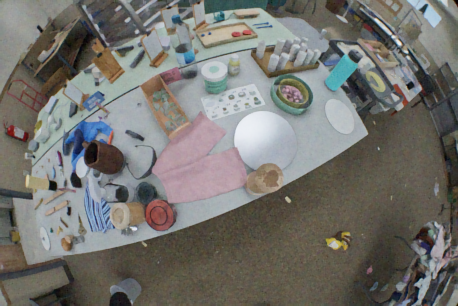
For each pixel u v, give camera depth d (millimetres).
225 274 1105
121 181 579
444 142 1351
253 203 1270
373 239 1118
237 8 1848
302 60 666
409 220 1114
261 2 1796
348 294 945
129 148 617
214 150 615
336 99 693
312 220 1221
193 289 1055
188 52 544
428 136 1514
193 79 707
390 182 1287
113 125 647
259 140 616
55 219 503
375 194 1259
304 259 1125
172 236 1190
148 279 1060
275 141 616
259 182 439
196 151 612
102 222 517
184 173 567
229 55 753
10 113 554
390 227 1131
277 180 439
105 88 714
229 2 1694
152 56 678
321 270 1080
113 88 710
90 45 2011
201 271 1110
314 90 701
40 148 619
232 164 599
